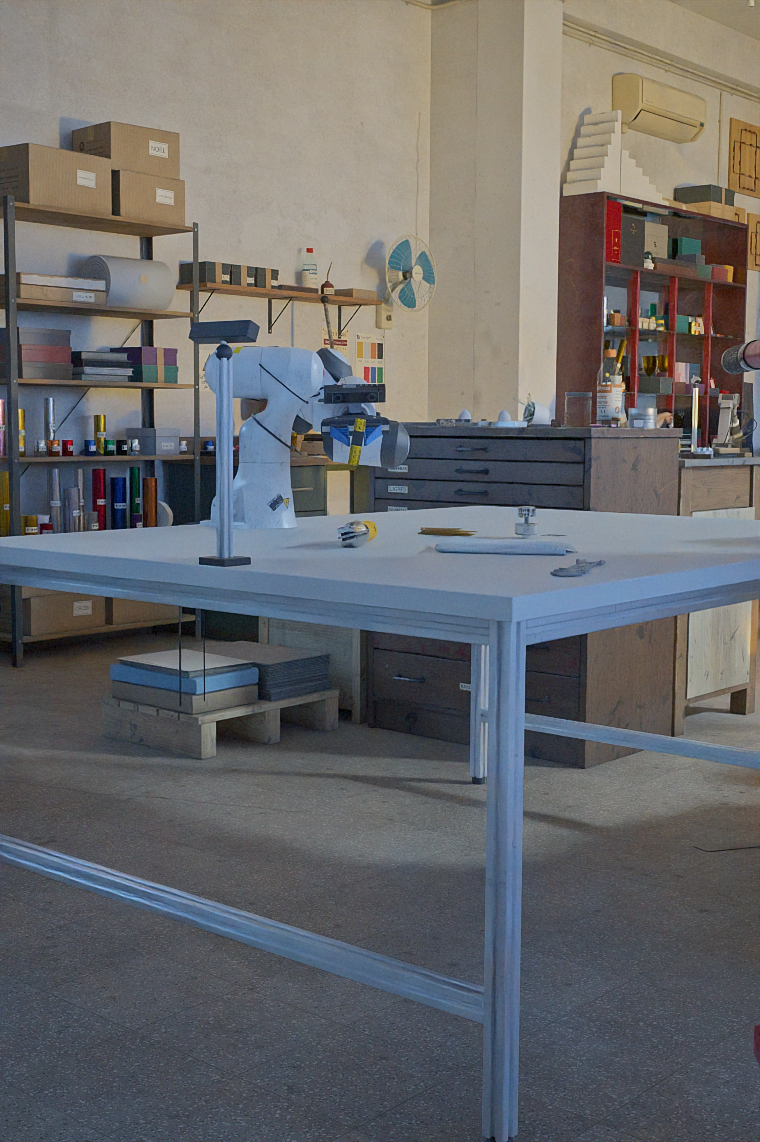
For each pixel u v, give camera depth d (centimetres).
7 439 619.5
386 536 288.4
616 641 429.1
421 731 464.1
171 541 272.7
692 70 954.4
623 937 283.3
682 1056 230.0
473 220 799.0
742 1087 219.3
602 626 208.0
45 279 587.9
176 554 245.8
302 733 467.7
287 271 738.3
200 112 687.2
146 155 622.3
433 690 457.4
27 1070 223.4
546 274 798.9
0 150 584.9
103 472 642.4
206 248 696.2
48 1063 225.9
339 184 762.5
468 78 794.3
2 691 536.9
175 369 645.6
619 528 315.3
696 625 469.1
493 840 194.7
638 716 441.9
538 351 798.4
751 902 304.6
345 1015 245.0
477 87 790.7
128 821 363.2
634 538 287.6
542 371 802.7
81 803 380.0
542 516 355.0
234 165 705.9
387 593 202.3
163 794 389.8
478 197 795.6
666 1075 223.2
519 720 193.3
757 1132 205.4
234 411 717.6
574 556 247.2
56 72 624.7
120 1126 205.8
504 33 776.2
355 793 392.2
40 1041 233.9
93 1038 235.2
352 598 206.6
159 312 630.8
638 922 291.9
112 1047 231.8
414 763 427.4
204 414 702.9
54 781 403.1
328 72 750.2
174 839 347.8
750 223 1034.1
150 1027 239.6
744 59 990.3
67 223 620.8
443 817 368.9
